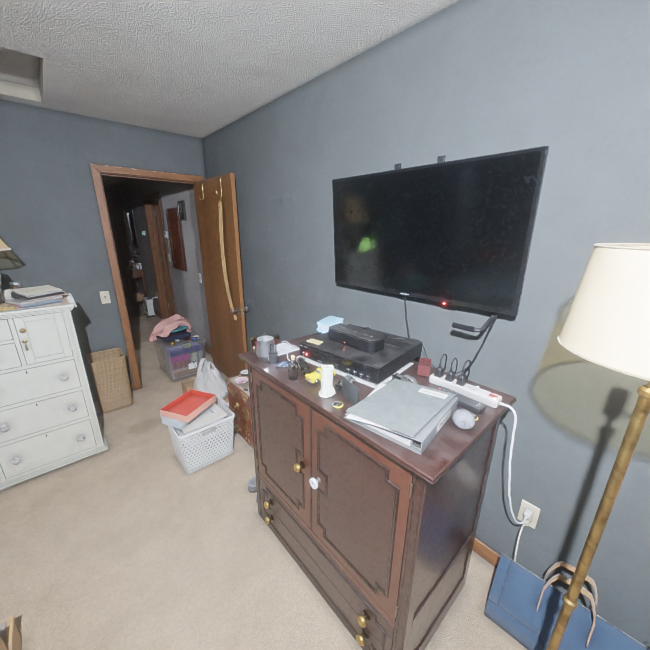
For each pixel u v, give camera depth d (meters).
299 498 1.365
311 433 1.182
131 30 1.364
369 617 1.130
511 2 1.058
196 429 2.057
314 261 2.108
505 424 1.354
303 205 2.079
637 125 0.899
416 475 0.825
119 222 7.120
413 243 1.408
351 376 1.206
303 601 1.372
